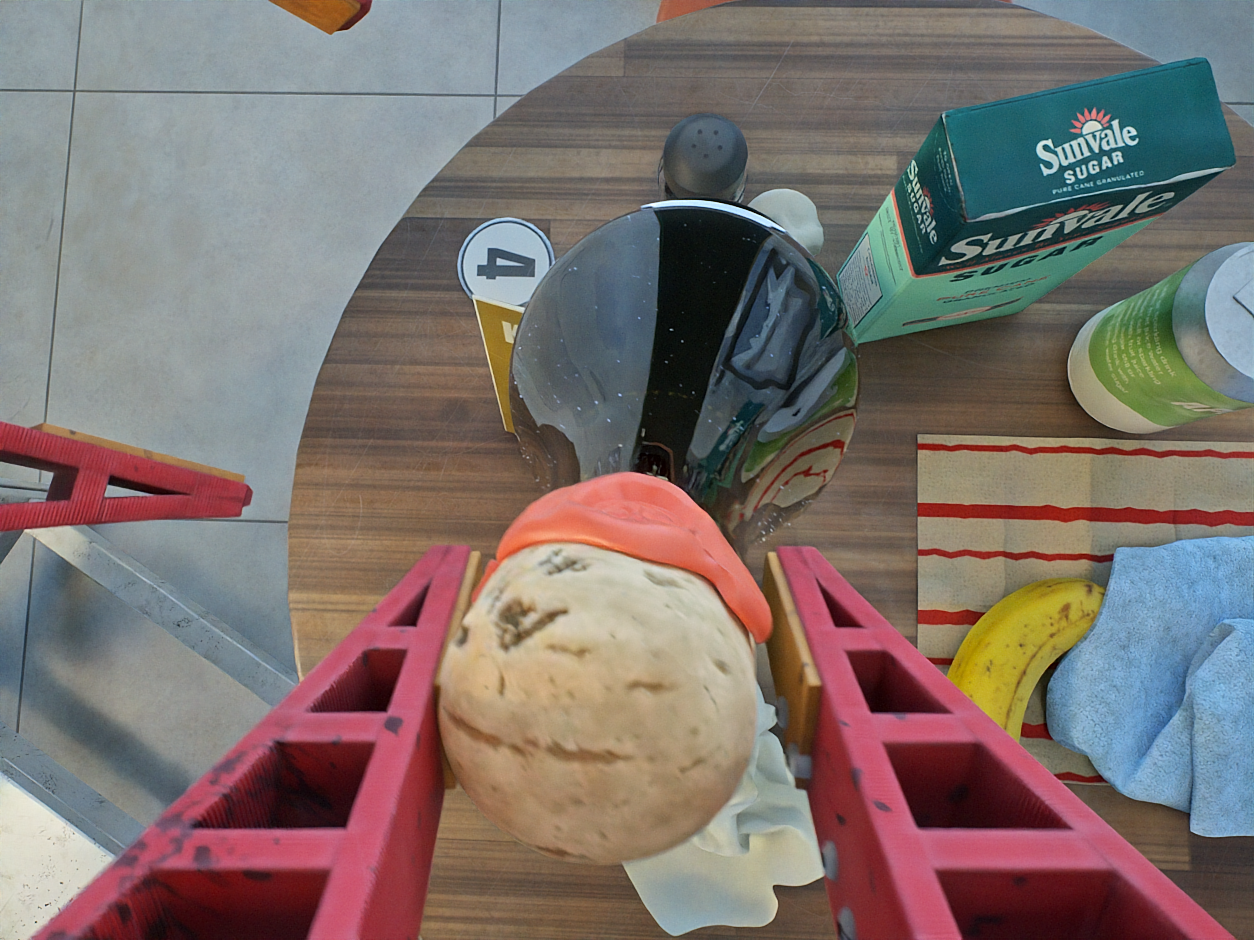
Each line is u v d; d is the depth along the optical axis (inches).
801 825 16.27
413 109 50.13
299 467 18.82
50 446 3.78
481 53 50.29
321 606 18.53
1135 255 18.59
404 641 3.14
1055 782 2.53
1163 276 18.53
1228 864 17.43
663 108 19.25
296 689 2.88
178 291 49.64
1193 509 18.03
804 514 18.35
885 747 2.70
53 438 3.79
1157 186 11.97
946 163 12.01
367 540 18.62
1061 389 18.39
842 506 18.33
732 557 3.19
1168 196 12.58
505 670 2.73
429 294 19.06
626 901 17.77
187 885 2.28
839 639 3.17
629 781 2.72
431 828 2.93
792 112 19.14
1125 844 2.33
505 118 19.36
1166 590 16.98
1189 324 14.23
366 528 18.64
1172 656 17.46
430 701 2.91
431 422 18.80
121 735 47.49
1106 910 2.31
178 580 48.15
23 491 43.22
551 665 2.69
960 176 11.85
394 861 2.42
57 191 50.44
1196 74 11.82
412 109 50.13
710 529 3.18
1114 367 16.35
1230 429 18.20
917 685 2.96
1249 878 17.39
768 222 7.49
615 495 3.39
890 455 18.39
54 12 51.45
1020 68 19.05
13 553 48.61
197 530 48.36
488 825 18.00
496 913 17.84
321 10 4.97
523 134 19.31
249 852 2.29
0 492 41.30
